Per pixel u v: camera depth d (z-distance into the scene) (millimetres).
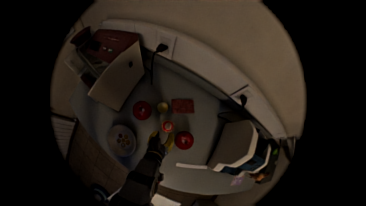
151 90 394
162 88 409
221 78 293
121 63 206
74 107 248
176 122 370
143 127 332
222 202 599
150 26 233
